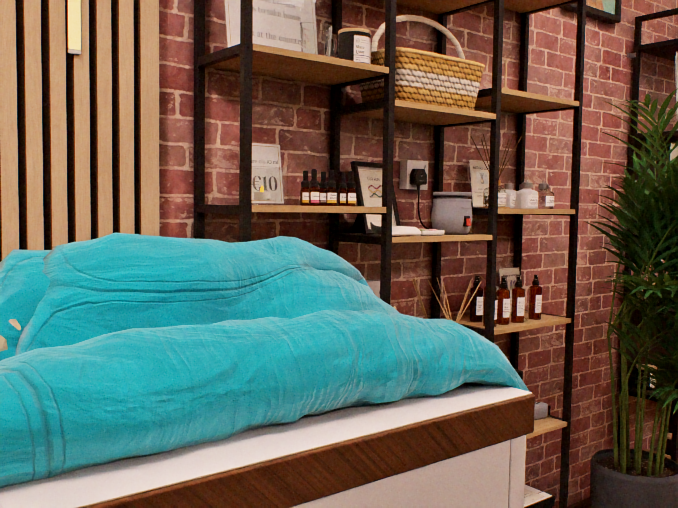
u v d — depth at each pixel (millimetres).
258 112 1753
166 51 1594
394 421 433
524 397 498
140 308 498
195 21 1618
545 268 2537
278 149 1735
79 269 493
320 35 1856
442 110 1819
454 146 2202
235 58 1547
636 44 2775
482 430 470
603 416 2843
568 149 2580
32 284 474
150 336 395
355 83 1814
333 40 1868
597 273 2751
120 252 518
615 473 2376
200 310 526
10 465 321
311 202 1625
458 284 2253
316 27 1847
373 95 1826
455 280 2243
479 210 2010
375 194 1913
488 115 1932
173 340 399
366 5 1947
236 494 353
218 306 538
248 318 553
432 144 2141
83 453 340
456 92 1885
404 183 2048
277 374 408
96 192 1496
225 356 402
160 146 1599
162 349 387
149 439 357
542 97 2077
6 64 1362
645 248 2295
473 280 2297
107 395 351
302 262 623
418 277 2139
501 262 2380
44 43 1415
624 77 2784
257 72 1708
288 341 427
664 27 2951
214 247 566
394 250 2070
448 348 500
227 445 385
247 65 1454
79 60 1447
